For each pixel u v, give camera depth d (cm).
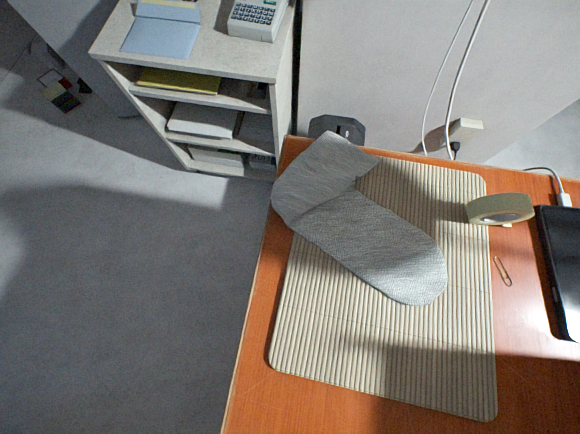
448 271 27.2
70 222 106.4
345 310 25.9
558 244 27.7
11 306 95.2
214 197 110.4
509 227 29.3
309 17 60.6
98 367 88.6
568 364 24.7
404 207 29.7
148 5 57.5
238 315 94.3
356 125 78.8
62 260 101.1
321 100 85.0
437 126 86.9
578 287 26.2
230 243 103.5
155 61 54.1
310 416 23.2
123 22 58.1
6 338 91.6
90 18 81.3
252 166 103.1
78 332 92.3
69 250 102.4
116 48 55.3
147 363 89.0
